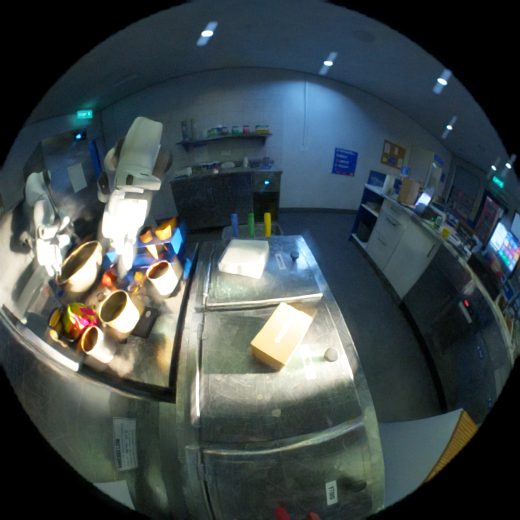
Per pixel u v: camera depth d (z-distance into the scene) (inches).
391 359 37.61
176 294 17.99
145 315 14.95
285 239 23.99
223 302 15.89
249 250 19.35
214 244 23.12
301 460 5.39
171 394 33.29
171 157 14.03
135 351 12.26
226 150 81.14
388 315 50.48
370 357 39.92
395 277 53.37
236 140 77.74
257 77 49.48
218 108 62.10
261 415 8.39
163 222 108.12
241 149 82.04
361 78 34.46
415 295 42.21
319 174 96.13
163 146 12.74
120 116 47.43
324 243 85.78
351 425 7.30
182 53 20.40
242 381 10.38
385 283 61.81
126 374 10.25
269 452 6.14
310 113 66.77
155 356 12.26
